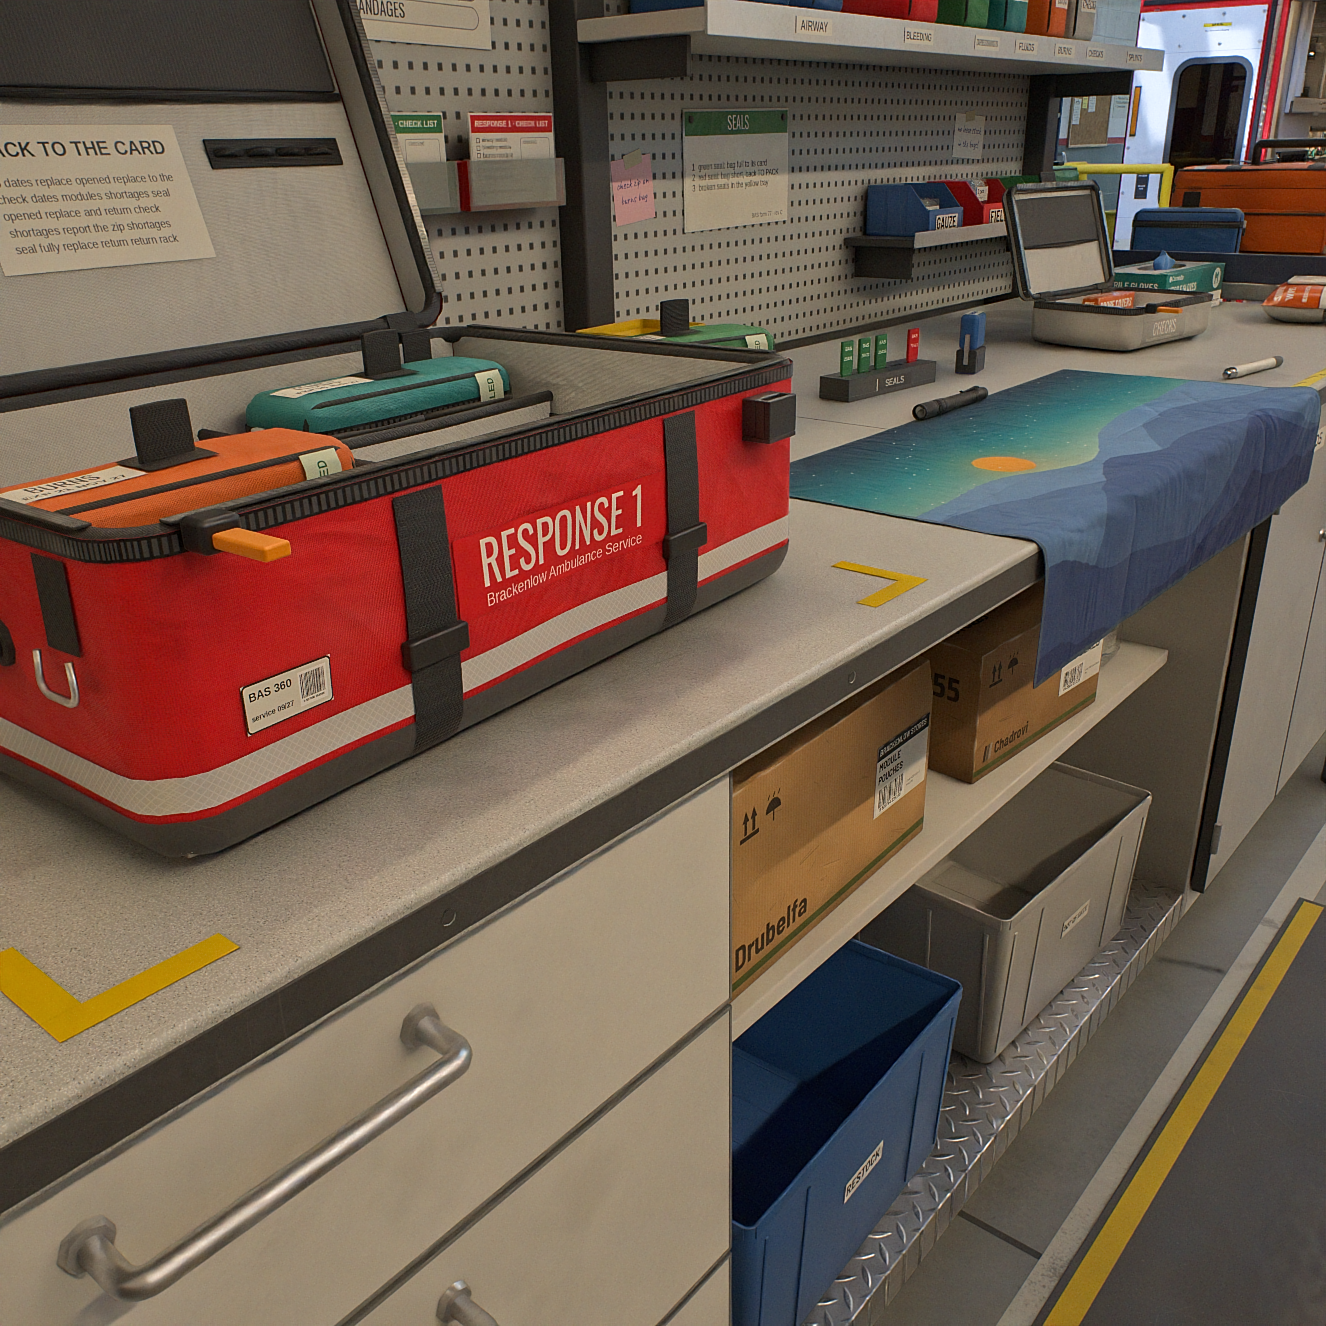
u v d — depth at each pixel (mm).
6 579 501
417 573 559
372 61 938
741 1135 1381
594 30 1345
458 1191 625
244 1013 446
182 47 849
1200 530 1208
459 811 563
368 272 963
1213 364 1620
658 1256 803
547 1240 698
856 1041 1392
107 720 486
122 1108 416
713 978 771
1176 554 1163
